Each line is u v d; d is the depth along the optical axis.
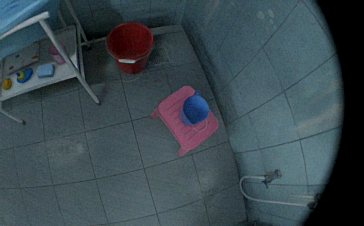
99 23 1.168
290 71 0.480
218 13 0.833
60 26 1.067
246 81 0.781
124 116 1.130
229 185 0.981
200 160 1.041
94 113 1.134
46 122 1.109
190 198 0.963
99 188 0.982
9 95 0.808
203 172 1.016
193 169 1.024
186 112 0.918
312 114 0.402
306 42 0.365
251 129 0.814
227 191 0.969
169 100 0.943
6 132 1.075
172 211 0.937
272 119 0.637
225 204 0.939
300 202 0.437
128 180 1.003
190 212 0.932
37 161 1.019
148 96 1.174
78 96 1.172
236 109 0.931
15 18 0.401
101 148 1.063
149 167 1.029
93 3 0.981
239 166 0.982
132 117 1.128
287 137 0.548
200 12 1.017
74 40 0.949
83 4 0.962
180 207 0.945
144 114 1.135
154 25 1.342
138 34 1.137
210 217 0.914
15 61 0.855
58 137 1.078
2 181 0.948
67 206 0.932
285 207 0.533
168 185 0.993
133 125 1.112
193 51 1.296
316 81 0.363
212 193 0.969
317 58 0.337
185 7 1.197
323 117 0.349
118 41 1.158
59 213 0.911
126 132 1.098
